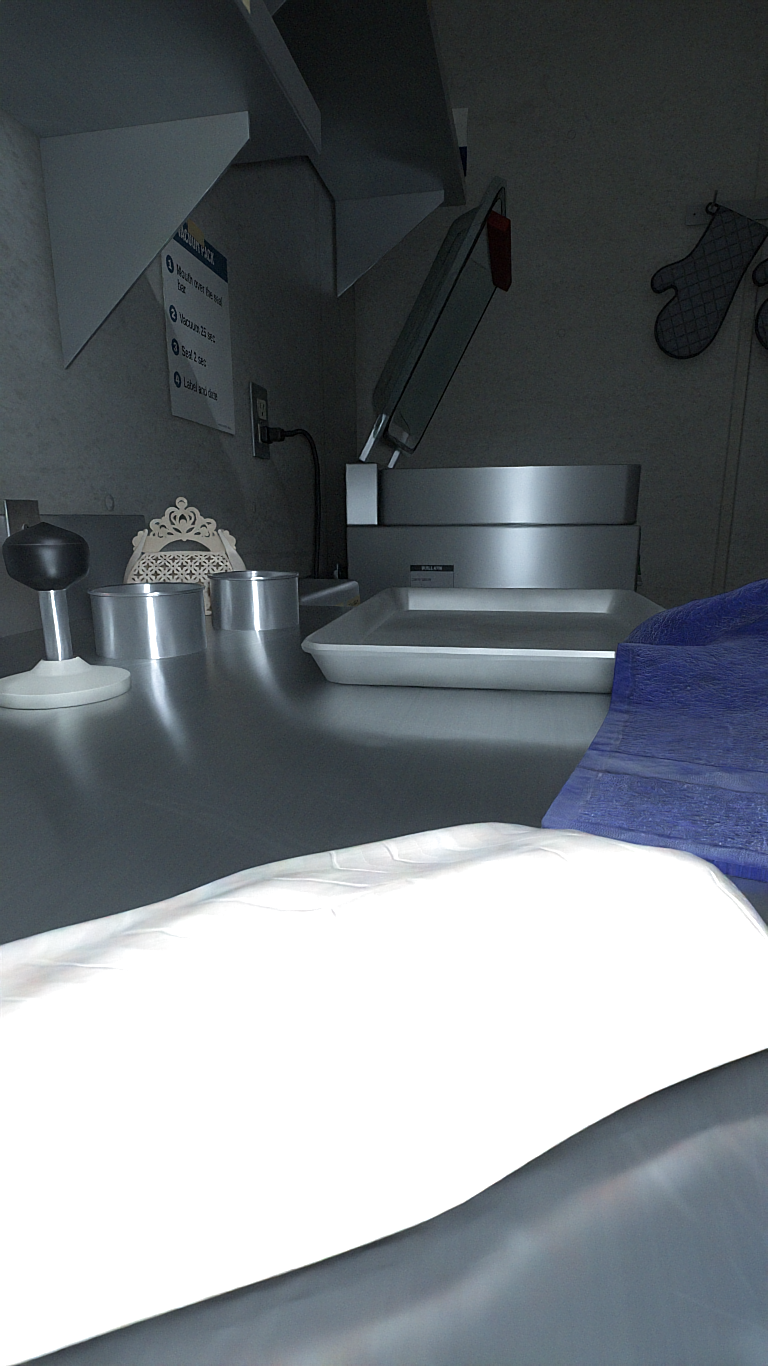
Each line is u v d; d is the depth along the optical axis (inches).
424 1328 3.21
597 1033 4.20
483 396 65.90
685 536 65.17
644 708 12.80
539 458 66.19
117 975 4.48
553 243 61.70
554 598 26.14
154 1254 3.09
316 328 55.06
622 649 13.79
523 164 60.74
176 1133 3.38
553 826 8.06
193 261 34.71
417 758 10.80
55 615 14.44
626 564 46.27
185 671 17.07
